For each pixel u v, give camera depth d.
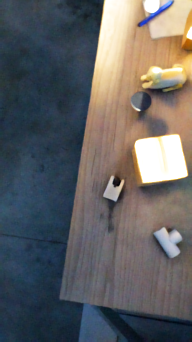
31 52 1.854
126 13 0.920
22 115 1.768
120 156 0.826
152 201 0.800
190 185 0.807
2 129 1.752
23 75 1.822
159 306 0.746
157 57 0.887
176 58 0.886
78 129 1.747
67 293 0.754
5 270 1.589
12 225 1.637
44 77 1.818
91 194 0.805
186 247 0.774
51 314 1.541
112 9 0.923
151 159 0.716
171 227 0.785
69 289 0.756
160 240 0.753
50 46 1.861
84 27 1.886
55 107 1.777
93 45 1.859
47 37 1.874
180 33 0.902
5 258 1.601
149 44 0.897
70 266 0.768
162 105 0.856
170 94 0.863
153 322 1.528
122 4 0.926
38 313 1.543
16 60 1.843
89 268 0.766
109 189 0.790
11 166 1.705
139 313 1.538
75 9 1.914
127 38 0.902
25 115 1.768
